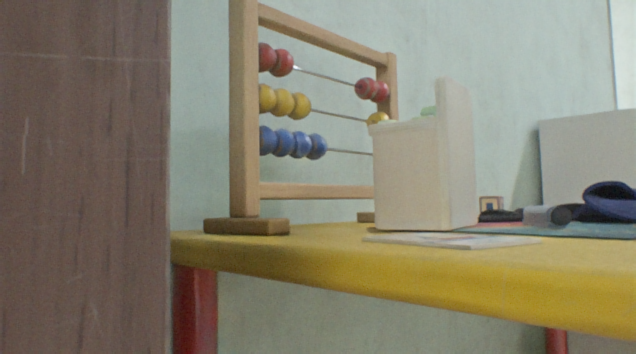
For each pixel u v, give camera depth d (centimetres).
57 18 8.0
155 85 9.1
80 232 8.0
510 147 108.2
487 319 95.5
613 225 42.0
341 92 71.5
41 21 7.9
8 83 7.5
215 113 56.4
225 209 56.3
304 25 48.7
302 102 47.1
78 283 7.9
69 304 7.8
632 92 458.8
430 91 87.8
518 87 113.5
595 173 105.8
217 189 55.8
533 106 118.5
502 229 39.0
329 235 37.7
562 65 134.1
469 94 45.2
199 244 37.2
